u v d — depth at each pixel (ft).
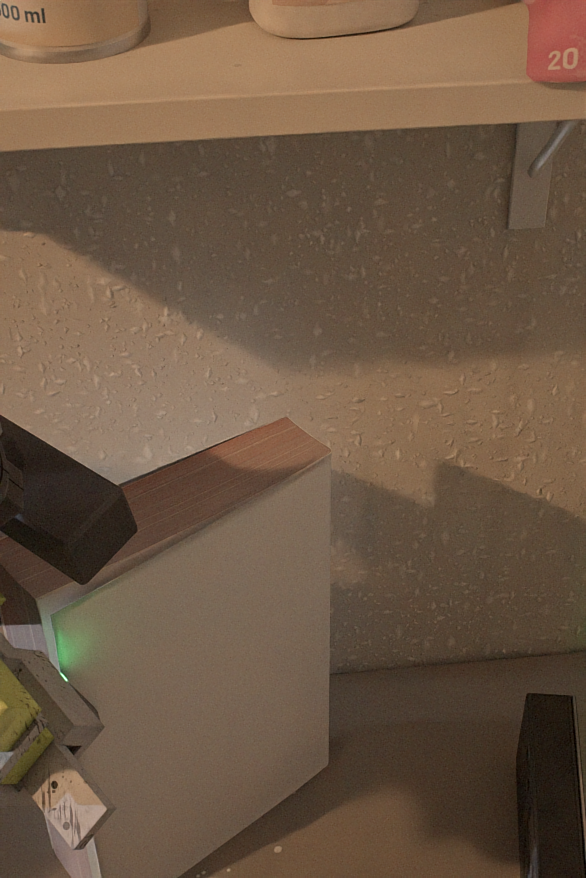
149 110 1.354
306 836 2.269
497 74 1.387
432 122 1.395
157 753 1.981
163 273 1.973
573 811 2.062
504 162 1.913
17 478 1.302
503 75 1.385
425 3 1.556
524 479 2.313
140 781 1.987
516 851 2.239
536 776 2.116
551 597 2.515
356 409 2.175
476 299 2.061
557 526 2.395
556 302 2.080
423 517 2.346
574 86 1.385
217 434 2.179
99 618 1.735
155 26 1.508
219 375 2.103
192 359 2.078
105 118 1.355
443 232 1.977
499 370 2.154
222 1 1.569
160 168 1.863
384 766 2.385
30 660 1.590
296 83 1.373
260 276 1.994
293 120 1.378
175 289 1.993
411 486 2.296
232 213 1.921
